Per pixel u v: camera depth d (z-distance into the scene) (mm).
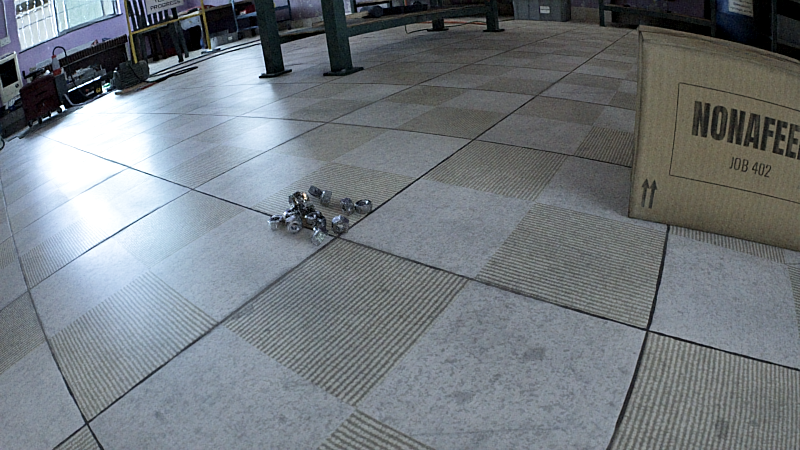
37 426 231
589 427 218
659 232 379
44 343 323
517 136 643
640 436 202
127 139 1026
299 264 409
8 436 214
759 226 322
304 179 587
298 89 1162
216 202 560
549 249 382
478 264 377
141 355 311
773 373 201
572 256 368
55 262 470
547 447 213
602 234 391
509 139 635
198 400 270
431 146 640
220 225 499
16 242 552
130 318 356
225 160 709
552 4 2567
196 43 6155
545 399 244
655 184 375
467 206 470
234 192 581
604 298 314
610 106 758
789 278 275
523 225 423
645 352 258
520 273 359
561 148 587
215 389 279
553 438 218
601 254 364
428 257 396
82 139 1219
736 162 313
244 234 473
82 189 723
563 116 716
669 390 225
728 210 338
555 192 475
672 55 306
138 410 259
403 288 361
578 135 628
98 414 252
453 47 1576
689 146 336
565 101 800
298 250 431
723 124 306
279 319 342
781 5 1762
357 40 2204
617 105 762
